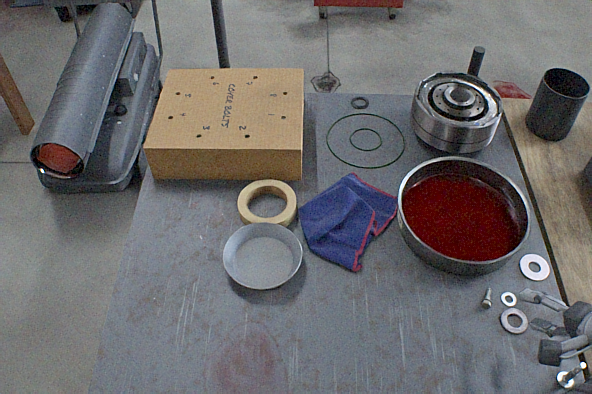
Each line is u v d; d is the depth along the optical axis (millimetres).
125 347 736
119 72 2005
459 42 2739
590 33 2829
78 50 1918
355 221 869
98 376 705
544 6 3027
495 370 703
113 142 1891
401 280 807
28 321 1675
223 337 748
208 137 907
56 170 1724
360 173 958
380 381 699
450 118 969
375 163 974
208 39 2782
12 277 1792
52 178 1857
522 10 2986
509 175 950
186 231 876
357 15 2924
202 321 765
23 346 1612
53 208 2009
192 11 2993
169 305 783
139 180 2101
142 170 1969
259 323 762
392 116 1062
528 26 2863
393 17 2856
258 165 919
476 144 941
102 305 1720
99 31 1999
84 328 1661
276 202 916
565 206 897
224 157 905
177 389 695
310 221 868
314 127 1043
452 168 929
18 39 2878
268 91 989
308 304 782
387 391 689
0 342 1619
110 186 1901
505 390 682
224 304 784
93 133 1738
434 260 802
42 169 1695
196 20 2921
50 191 2070
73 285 1772
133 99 2043
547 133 1000
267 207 909
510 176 948
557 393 675
